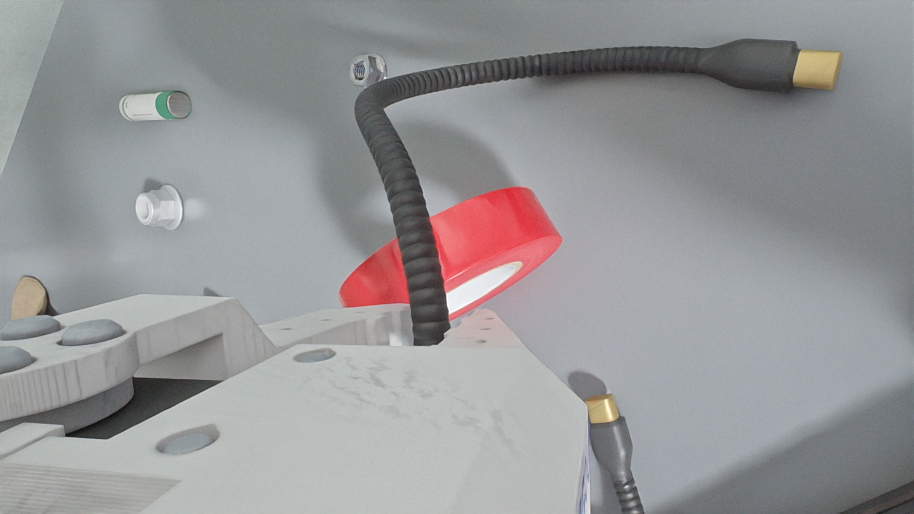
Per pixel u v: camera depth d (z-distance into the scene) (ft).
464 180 0.802
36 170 1.497
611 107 0.683
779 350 0.614
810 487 0.612
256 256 1.059
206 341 0.269
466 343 0.316
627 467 0.690
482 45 0.765
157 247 1.231
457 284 0.595
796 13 0.574
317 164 0.951
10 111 1.831
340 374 0.198
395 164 0.425
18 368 0.185
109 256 1.343
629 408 0.710
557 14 0.706
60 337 0.219
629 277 0.693
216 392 0.188
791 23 0.578
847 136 0.563
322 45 0.918
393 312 0.417
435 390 0.179
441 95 0.808
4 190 1.616
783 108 0.589
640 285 0.687
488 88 0.767
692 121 0.637
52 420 0.189
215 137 1.086
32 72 1.763
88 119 1.329
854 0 0.548
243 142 1.045
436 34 0.802
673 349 0.674
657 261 0.673
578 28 0.694
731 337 0.638
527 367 0.200
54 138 1.426
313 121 0.946
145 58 1.182
